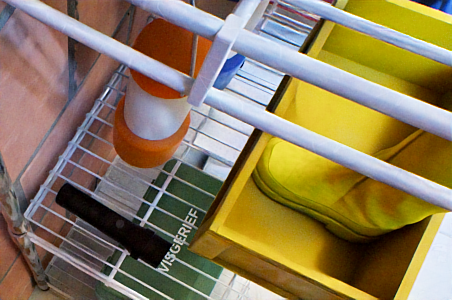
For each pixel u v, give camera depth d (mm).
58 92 458
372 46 525
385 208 417
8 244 585
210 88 144
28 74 371
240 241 416
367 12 495
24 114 406
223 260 492
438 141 334
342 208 456
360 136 526
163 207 755
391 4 478
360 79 116
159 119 436
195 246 478
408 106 114
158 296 716
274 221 502
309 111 536
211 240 442
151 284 721
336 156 139
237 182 431
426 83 534
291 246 495
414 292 965
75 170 717
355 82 115
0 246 556
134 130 476
